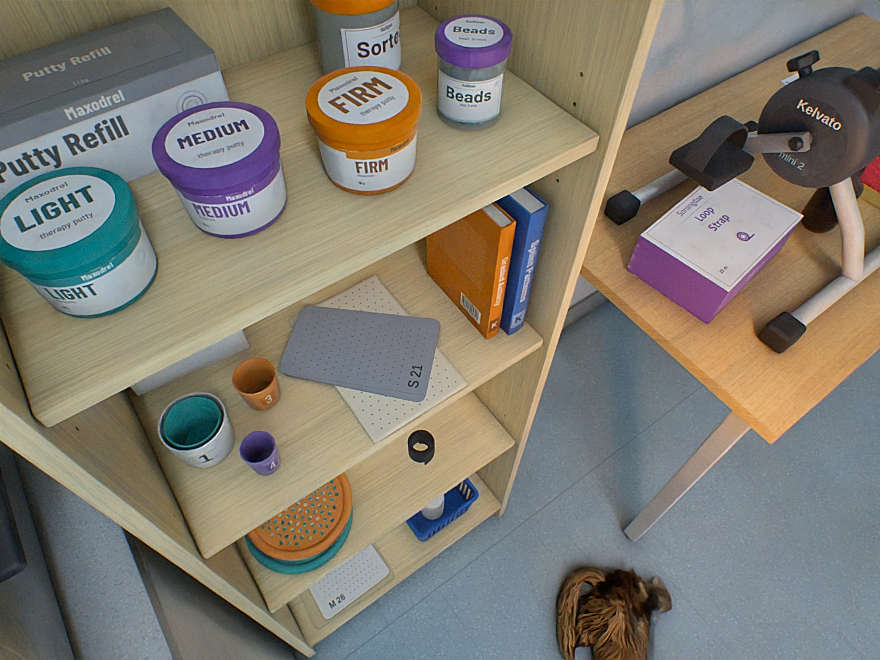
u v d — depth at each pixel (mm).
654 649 1312
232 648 779
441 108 561
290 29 641
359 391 790
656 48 1124
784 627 1339
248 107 467
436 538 1360
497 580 1398
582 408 1671
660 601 1326
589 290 1778
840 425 1642
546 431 1628
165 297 443
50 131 452
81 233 384
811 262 1015
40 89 457
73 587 571
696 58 1235
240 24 606
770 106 898
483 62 507
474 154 544
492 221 671
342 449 744
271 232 484
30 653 460
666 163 1170
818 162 876
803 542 1452
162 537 563
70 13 512
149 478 631
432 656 1303
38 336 421
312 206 502
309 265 463
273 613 988
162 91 485
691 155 899
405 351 824
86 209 397
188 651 591
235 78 618
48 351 414
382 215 496
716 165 905
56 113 446
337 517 1016
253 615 877
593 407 1673
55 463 408
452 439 1130
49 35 513
